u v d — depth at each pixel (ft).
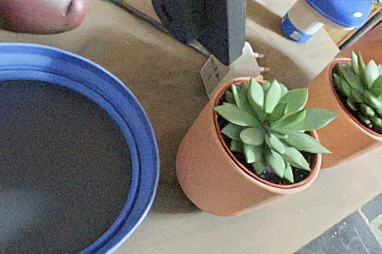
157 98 1.113
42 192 0.800
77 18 0.950
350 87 1.018
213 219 0.983
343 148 1.044
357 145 1.018
